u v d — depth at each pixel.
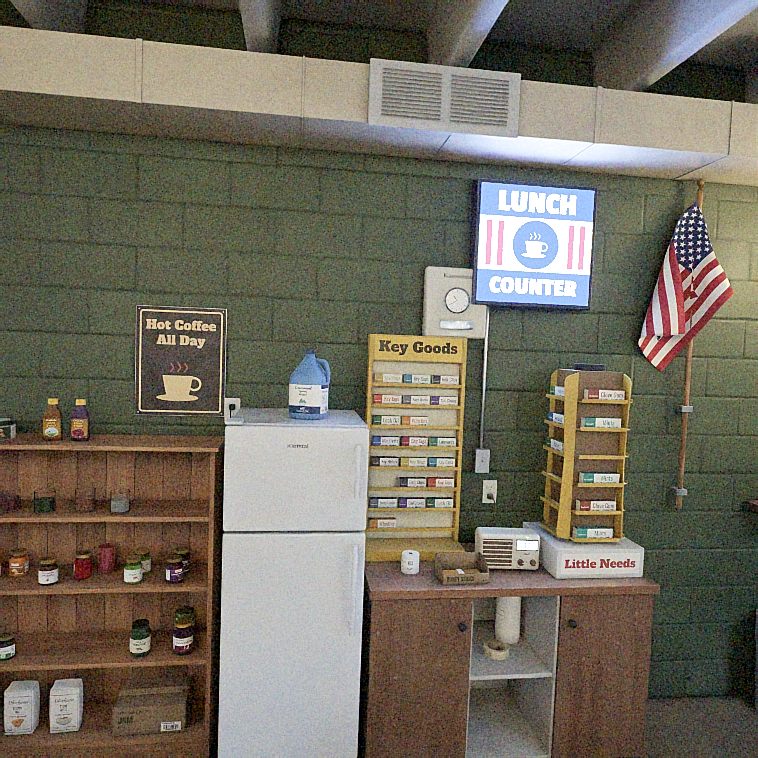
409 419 2.802
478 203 2.809
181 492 2.775
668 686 3.207
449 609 2.436
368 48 2.781
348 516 2.251
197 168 2.708
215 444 2.562
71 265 2.661
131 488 2.743
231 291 2.764
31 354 2.663
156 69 2.285
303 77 2.357
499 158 2.793
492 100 2.433
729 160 2.699
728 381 3.140
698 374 3.114
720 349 3.121
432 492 2.885
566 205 2.868
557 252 2.877
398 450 2.848
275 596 2.232
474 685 3.041
